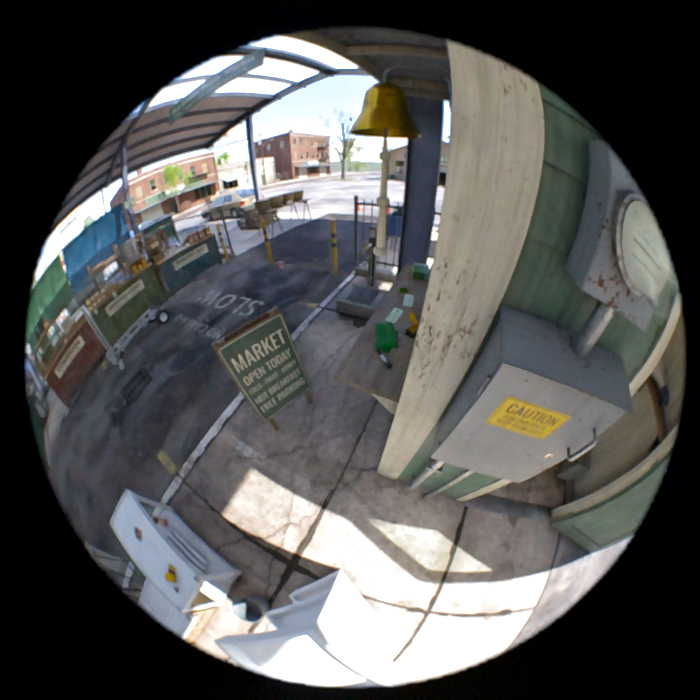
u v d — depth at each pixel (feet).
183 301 11.031
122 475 4.116
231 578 2.854
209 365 7.505
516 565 2.958
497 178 0.785
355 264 11.840
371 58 1.323
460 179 0.883
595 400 0.869
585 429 1.031
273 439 5.661
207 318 9.623
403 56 1.087
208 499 4.332
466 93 0.478
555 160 0.532
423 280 5.517
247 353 4.548
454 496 4.395
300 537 3.967
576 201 0.627
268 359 4.972
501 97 0.395
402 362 3.558
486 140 0.659
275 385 5.326
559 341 1.057
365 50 0.921
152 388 6.651
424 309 1.570
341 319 9.240
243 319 9.418
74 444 3.997
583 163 0.412
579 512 2.620
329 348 8.064
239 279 12.347
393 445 3.450
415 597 2.913
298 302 10.207
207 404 6.335
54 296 5.421
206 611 1.830
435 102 2.962
